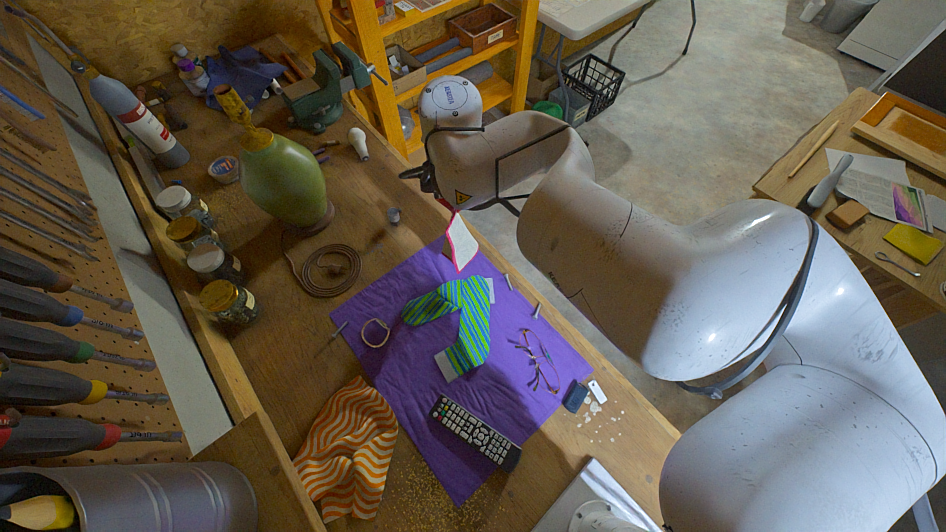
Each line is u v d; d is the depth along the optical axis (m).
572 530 0.615
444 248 0.764
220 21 1.284
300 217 0.853
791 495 0.169
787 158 1.329
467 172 0.363
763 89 2.650
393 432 0.691
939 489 1.427
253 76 1.203
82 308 0.454
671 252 0.194
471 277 0.874
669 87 2.656
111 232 0.703
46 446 0.272
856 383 0.203
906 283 1.080
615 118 2.487
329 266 0.876
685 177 2.225
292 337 0.803
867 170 1.300
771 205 0.213
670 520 0.191
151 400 0.399
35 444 0.265
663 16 3.137
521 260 1.930
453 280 0.872
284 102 1.194
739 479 0.177
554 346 0.795
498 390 0.749
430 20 1.826
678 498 0.187
